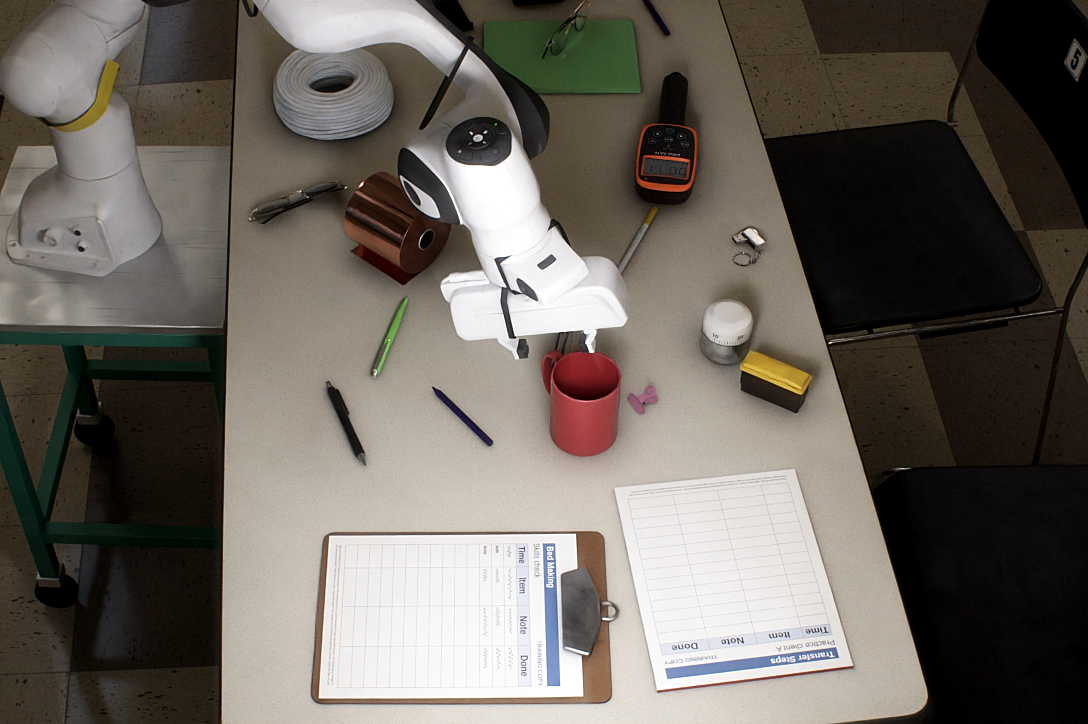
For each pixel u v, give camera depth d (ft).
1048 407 9.179
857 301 8.608
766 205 7.644
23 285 7.603
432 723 5.813
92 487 9.624
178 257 7.731
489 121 5.817
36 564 8.747
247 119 8.035
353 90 7.885
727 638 6.046
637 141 7.940
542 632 6.058
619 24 8.523
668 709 5.859
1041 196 11.427
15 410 10.017
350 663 5.959
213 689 8.720
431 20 6.106
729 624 6.087
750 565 6.267
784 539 6.350
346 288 7.257
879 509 7.760
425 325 7.111
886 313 8.549
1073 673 7.096
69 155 7.305
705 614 6.117
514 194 5.807
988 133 11.881
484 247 5.990
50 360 10.298
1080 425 10.008
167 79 12.211
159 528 8.594
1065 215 11.298
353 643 6.017
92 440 9.783
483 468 6.591
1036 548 7.561
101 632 8.947
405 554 6.288
